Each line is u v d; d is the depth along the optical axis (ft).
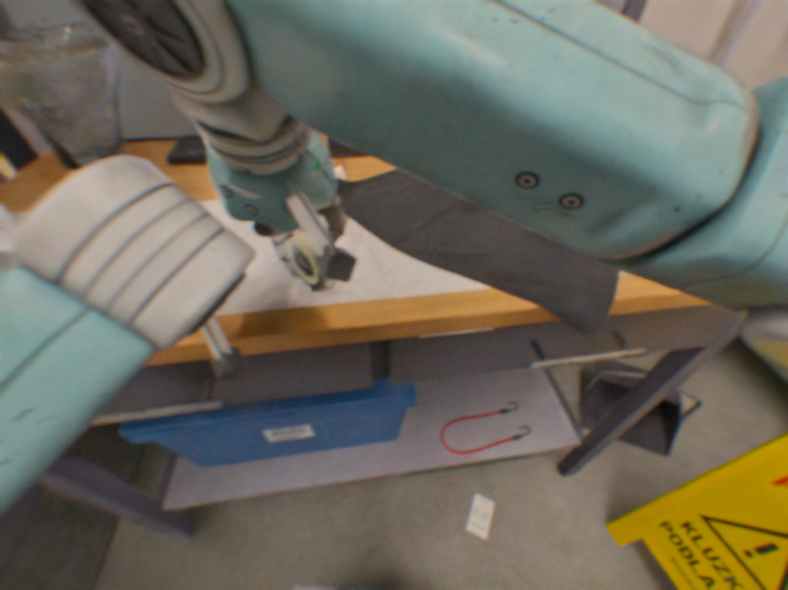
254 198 0.688
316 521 3.257
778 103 0.346
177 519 2.924
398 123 0.383
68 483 1.947
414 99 0.346
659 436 3.858
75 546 2.738
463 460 3.019
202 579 2.946
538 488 3.477
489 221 1.638
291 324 1.181
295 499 3.387
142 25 0.351
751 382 4.377
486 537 3.179
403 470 2.956
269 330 1.161
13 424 0.407
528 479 3.537
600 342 1.686
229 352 0.892
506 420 3.284
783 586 2.159
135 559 3.039
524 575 2.986
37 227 0.397
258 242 1.513
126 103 2.206
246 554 3.072
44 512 2.519
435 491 3.449
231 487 2.849
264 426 2.458
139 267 0.437
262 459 3.009
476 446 3.107
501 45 0.313
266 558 3.053
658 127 0.326
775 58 2.806
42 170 1.998
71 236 0.407
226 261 0.497
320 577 2.963
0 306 0.396
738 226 0.336
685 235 0.384
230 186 0.680
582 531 3.219
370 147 0.436
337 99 0.382
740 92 0.345
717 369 4.512
